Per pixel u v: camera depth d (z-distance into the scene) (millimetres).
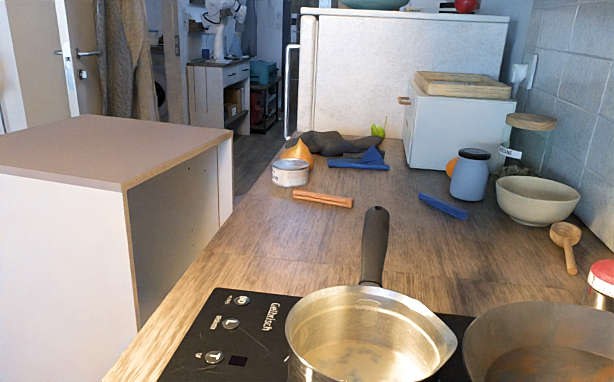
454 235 760
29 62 2211
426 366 429
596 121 810
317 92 1385
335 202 860
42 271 1235
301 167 950
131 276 1153
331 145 1143
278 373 442
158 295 1888
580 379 444
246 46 5566
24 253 1232
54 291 1248
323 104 1395
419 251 702
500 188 810
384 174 1048
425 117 1046
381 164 1117
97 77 2454
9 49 2109
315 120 1416
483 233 772
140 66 2821
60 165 1168
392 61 1324
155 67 4649
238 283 597
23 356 1381
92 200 1105
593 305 554
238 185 3589
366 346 476
